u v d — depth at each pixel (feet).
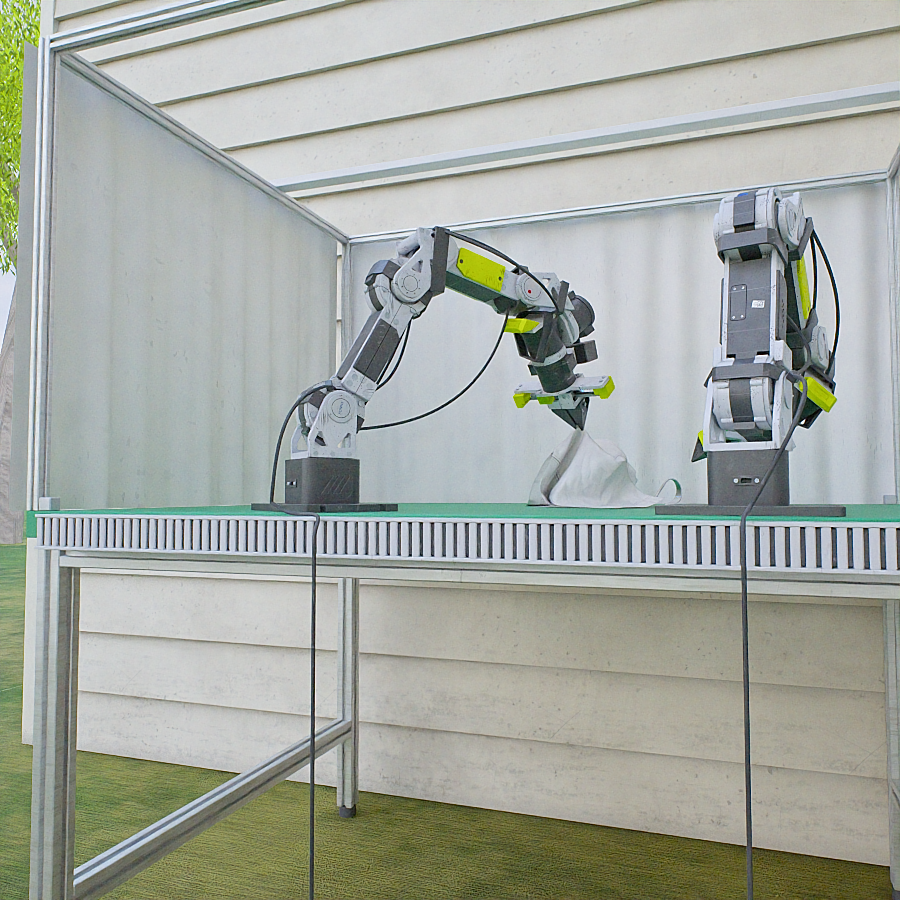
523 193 6.150
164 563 3.155
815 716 5.272
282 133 6.910
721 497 2.655
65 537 3.175
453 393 5.925
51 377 3.434
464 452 5.910
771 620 5.400
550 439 5.674
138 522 3.053
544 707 5.894
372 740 6.382
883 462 4.944
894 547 2.167
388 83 6.605
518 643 5.976
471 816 5.862
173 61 7.412
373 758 6.356
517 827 5.668
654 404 5.453
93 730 7.340
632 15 5.936
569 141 4.523
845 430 5.016
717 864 5.101
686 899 4.663
